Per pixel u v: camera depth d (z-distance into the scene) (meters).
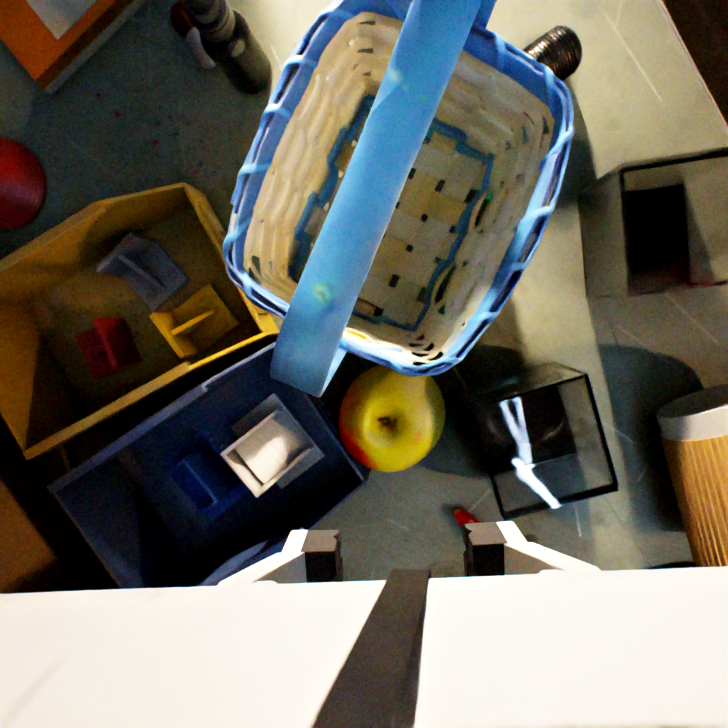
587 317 0.372
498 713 0.062
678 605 0.082
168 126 0.383
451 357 0.266
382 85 0.148
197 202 0.356
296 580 0.127
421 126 0.149
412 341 0.330
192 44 0.359
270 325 0.377
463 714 0.063
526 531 0.396
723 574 0.091
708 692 0.064
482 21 0.249
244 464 0.370
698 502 0.321
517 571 0.124
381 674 0.056
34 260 0.341
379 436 0.336
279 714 0.064
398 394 0.329
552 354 0.378
